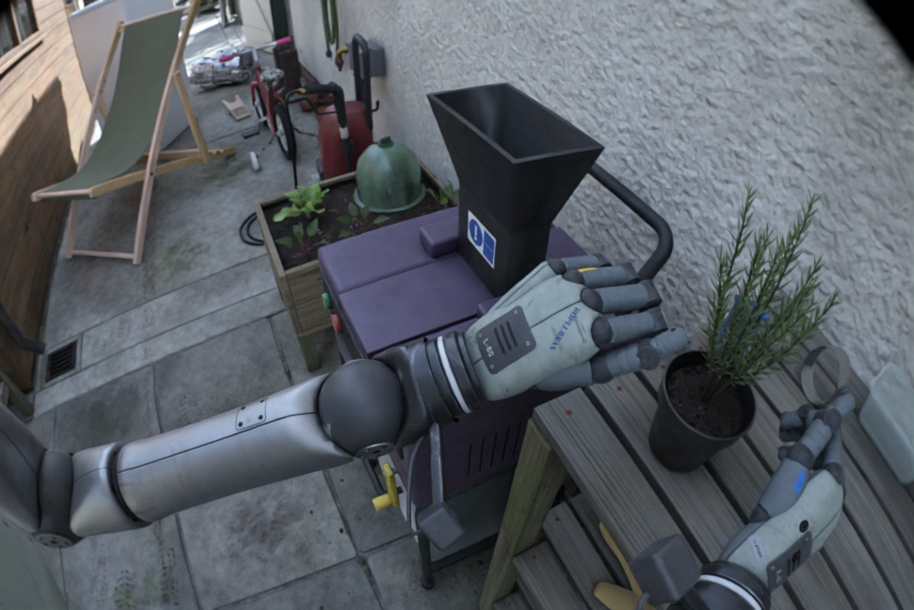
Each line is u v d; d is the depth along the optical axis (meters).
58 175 2.282
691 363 0.429
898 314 0.441
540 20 0.860
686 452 0.403
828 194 0.488
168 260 1.971
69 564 1.185
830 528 0.258
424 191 1.542
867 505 0.399
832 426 0.264
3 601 0.132
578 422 0.475
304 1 2.392
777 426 0.465
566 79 0.890
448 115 0.579
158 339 1.701
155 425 1.483
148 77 1.864
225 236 2.043
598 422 0.475
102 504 0.358
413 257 0.795
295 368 1.612
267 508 1.331
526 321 0.339
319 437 0.365
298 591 1.195
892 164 0.370
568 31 0.808
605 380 0.333
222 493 0.380
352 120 1.619
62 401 1.539
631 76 0.731
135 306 1.814
